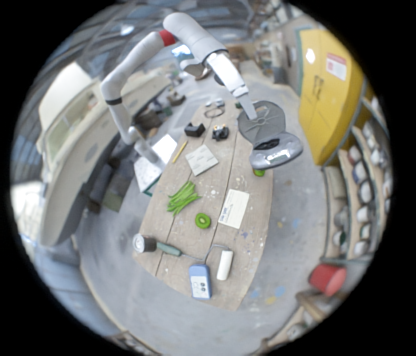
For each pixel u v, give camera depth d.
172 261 0.320
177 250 0.321
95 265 1.246
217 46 0.118
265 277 0.660
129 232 1.473
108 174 2.819
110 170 2.885
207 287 0.217
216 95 2.864
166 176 0.539
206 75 4.841
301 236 0.727
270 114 0.205
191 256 0.315
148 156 0.754
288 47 0.915
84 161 1.336
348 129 0.301
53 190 0.669
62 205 0.891
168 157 0.796
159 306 0.675
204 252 0.311
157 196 0.496
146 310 0.612
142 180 0.776
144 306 0.665
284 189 1.068
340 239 0.328
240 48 6.076
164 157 0.813
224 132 0.512
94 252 1.466
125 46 2.878
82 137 1.154
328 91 0.358
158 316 0.544
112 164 2.466
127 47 3.406
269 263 0.736
